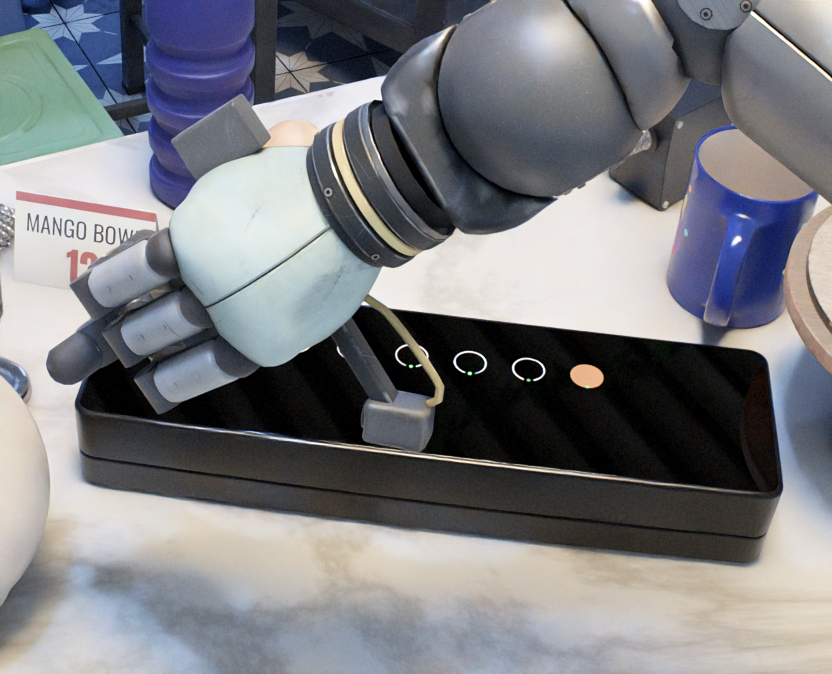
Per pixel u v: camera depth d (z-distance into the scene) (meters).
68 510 0.783
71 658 0.708
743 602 0.748
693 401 0.786
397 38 2.271
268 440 0.755
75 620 0.726
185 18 0.897
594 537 0.767
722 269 0.856
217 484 0.781
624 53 0.494
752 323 0.916
